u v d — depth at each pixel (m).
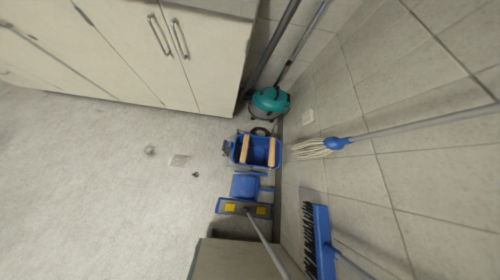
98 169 0.876
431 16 0.330
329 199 0.493
